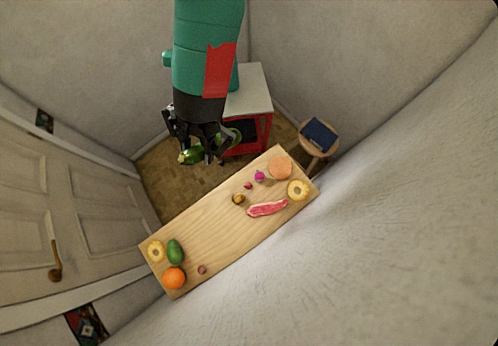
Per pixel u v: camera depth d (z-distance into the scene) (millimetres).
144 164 1472
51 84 490
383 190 172
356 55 595
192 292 403
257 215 501
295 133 1493
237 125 1176
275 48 1018
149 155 1497
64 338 178
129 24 575
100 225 653
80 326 252
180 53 128
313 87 999
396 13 314
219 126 228
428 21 238
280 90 1342
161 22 678
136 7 521
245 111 762
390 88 554
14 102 328
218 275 426
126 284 552
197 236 497
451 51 232
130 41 657
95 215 653
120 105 946
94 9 391
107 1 402
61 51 422
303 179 536
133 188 1209
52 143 553
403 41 370
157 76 974
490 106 54
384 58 488
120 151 1268
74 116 733
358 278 89
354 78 694
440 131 135
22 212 282
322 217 283
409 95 490
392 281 64
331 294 95
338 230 185
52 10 245
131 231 867
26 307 135
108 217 746
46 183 436
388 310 50
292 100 1298
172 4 620
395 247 84
